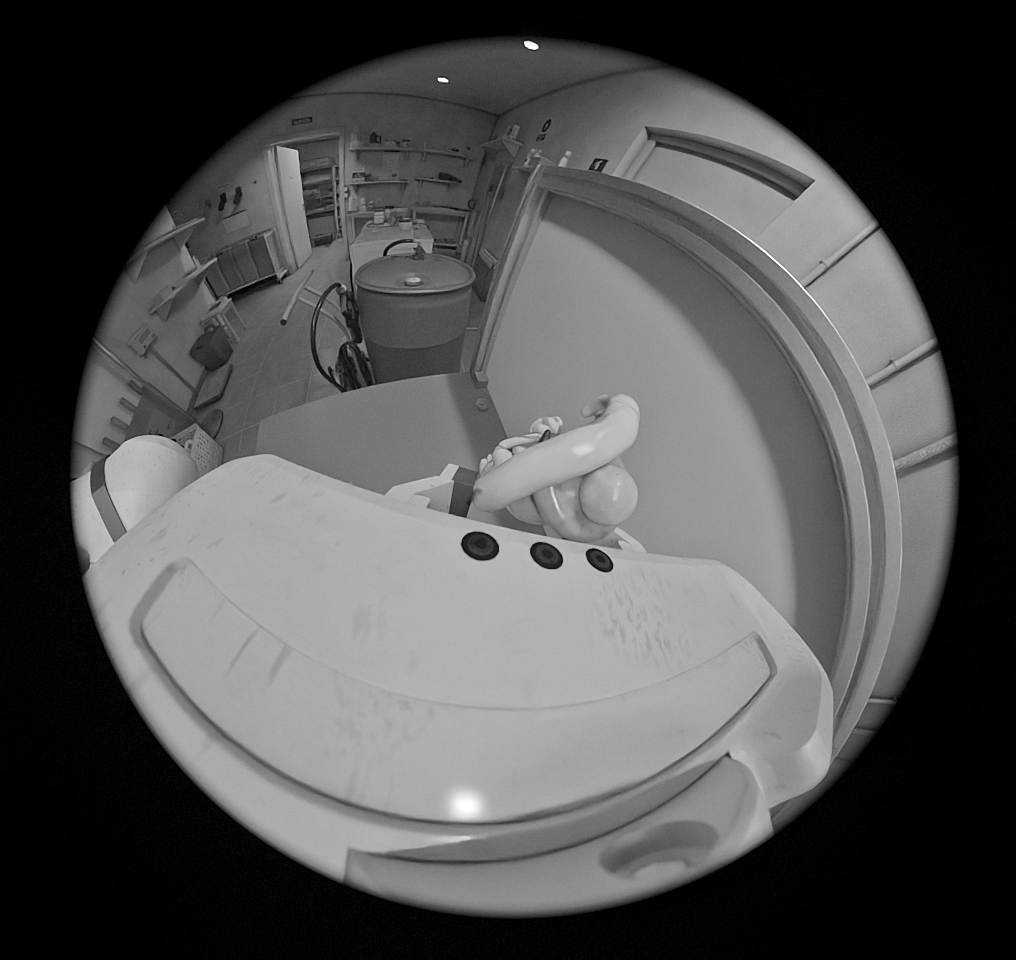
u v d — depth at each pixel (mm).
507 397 507
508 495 56
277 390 928
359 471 407
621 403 55
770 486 103
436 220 1662
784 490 90
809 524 68
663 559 54
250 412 794
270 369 924
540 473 50
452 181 1017
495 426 568
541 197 155
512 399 487
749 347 89
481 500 64
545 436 82
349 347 624
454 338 779
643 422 217
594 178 76
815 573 56
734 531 140
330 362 1158
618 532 78
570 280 223
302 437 369
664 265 115
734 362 107
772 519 102
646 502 241
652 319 159
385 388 491
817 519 61
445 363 878
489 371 559
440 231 1879
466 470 89
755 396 100
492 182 984
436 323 639
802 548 72
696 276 97
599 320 217
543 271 256
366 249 676
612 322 203
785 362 66
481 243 1633
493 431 561
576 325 252
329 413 413
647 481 233
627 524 278
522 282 310
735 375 110
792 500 83
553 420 162
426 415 508
